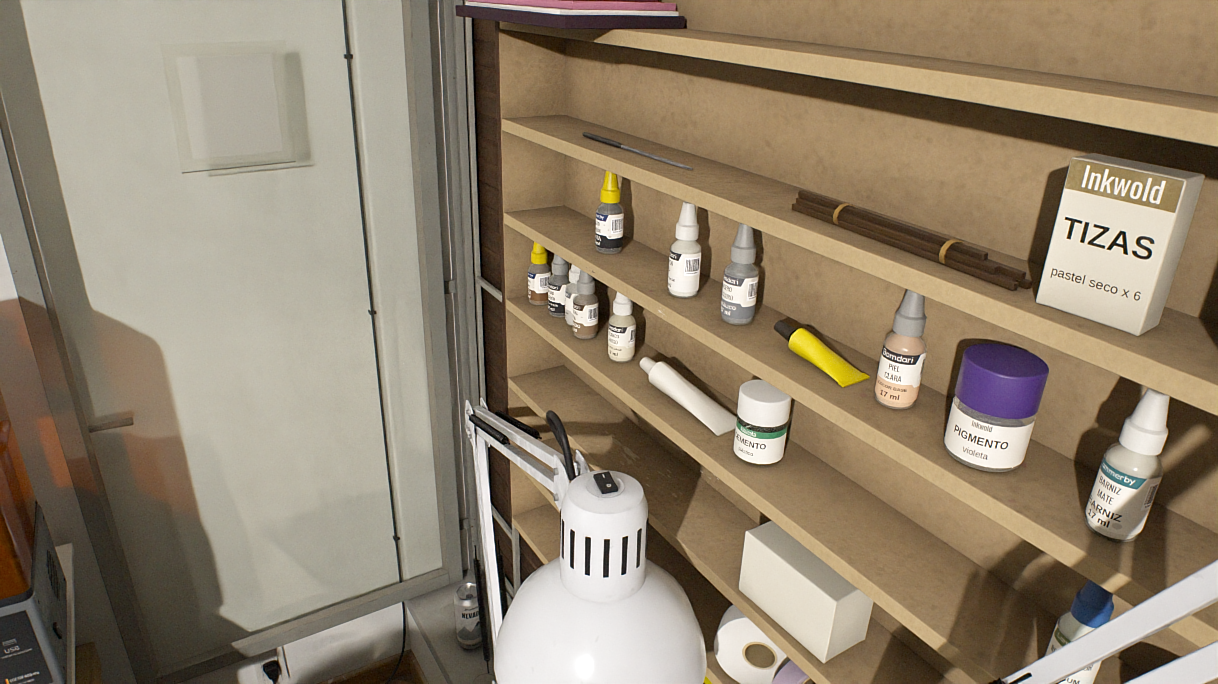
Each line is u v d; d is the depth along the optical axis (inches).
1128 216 13.20
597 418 34.00
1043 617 18.24
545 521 40.12
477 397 75.29
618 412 34.53
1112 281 13.66
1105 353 13.31
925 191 19.22
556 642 21.43
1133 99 12.15
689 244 24.78
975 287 15.55
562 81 33.12
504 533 80.12
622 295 29.07
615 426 33.44
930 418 18.75
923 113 18.82
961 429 16.74
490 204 66.79
